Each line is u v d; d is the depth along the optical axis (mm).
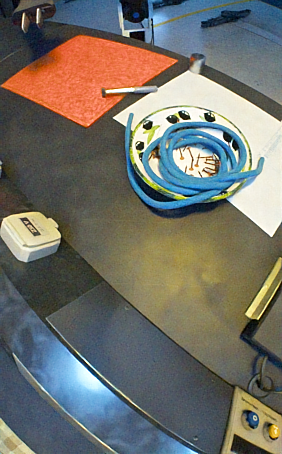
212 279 332
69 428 244
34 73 570
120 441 165
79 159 427
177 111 420
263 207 375
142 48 603
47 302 243
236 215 372
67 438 236
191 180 355
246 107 480
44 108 499
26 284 246
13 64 623
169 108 415
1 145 458
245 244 351
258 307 301
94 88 513
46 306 237
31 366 197
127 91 486
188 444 163
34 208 384
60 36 689
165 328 306
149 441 165
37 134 463
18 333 212
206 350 291
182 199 330
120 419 176
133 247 356
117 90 482
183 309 316
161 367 245
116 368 215
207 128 422
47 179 412
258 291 320
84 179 408
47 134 460
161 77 530
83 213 381
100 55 586
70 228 371
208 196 325
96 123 465
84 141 446
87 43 631
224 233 360
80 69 557
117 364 220
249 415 204
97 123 465
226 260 342
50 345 207
